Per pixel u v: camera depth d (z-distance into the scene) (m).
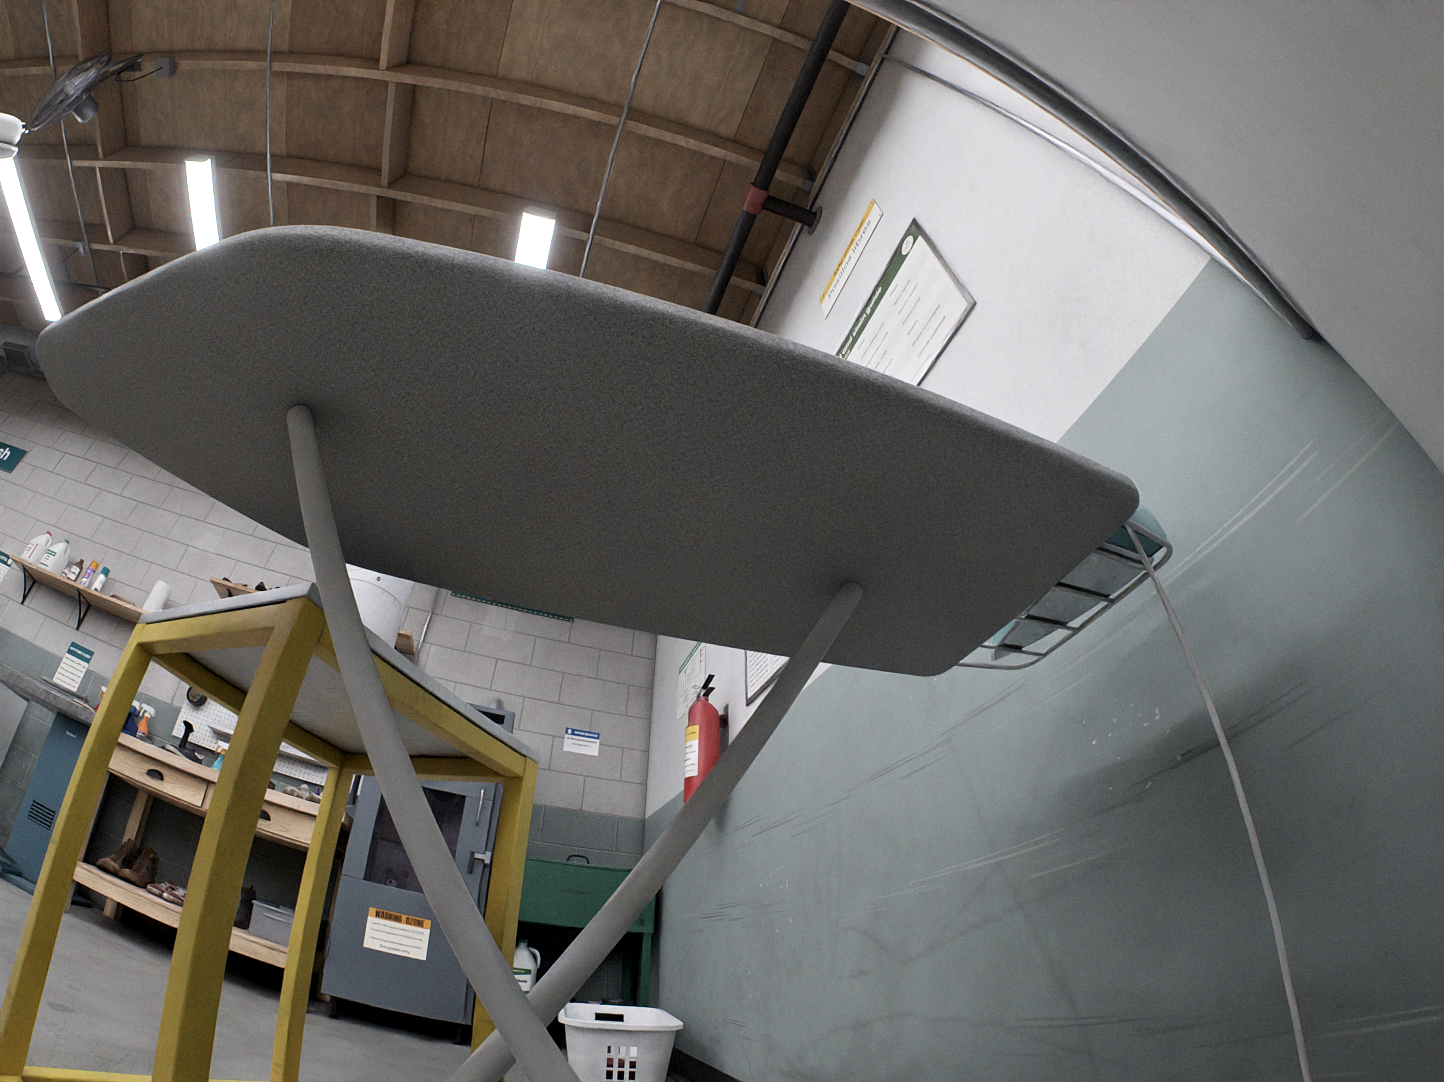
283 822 1.862
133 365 0.352
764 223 2.877
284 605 0.434
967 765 0.918
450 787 2.257
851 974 1.006
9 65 1.294
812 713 1.521
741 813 1.790
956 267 1.293
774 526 0.505
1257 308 0.534
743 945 1.499
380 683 0.303
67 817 0.342
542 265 2.446
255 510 0.494
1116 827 0.600
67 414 2.894
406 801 0.262
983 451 0.436
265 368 0.370
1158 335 0.702
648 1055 1.307
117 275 2.706
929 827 0.958
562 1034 2.114
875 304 1.696
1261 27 0.060
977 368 1.154
